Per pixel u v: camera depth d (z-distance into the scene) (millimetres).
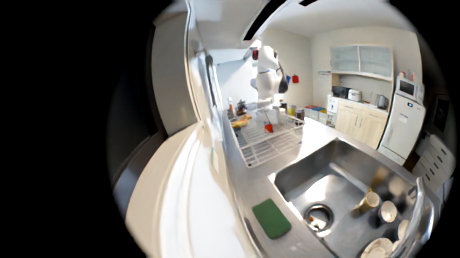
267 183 320
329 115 1952
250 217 219
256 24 228
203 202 90
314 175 527
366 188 384
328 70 1788
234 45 438
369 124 1190
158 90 88
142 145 60
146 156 60
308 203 407
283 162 400
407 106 467
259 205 224
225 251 57
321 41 1456
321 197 421
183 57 94
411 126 478
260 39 1247
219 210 121
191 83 159
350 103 1371
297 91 2244
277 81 496
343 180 476
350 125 1529
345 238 222
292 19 878
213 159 223
